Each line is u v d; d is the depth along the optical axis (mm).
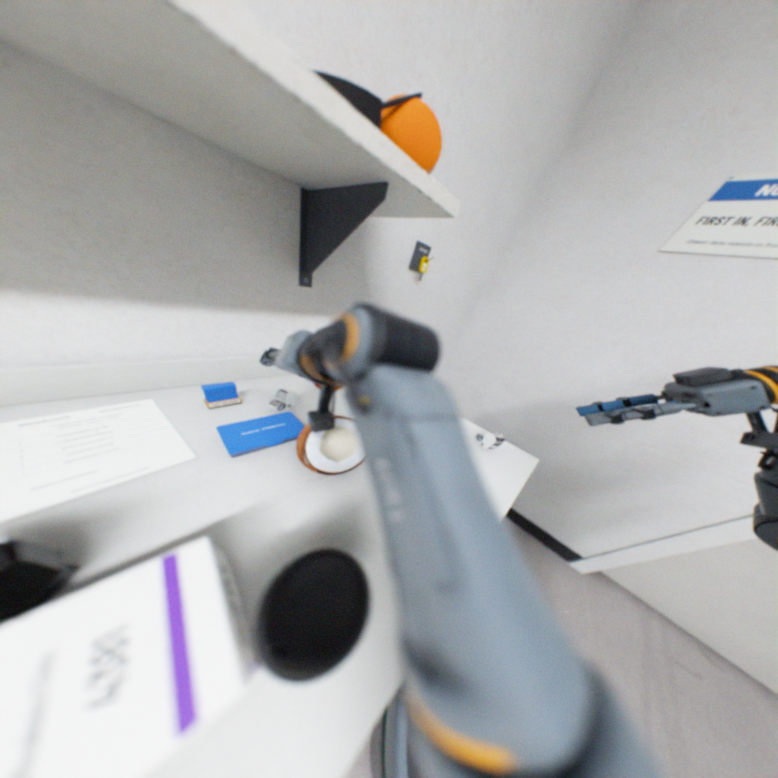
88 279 286
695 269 569
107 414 321
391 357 123
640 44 520
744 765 630
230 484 267
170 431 319
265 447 325
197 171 282
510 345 923
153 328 358
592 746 64
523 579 85
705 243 546
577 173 649
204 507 238
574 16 430
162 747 90
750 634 777
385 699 152
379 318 115
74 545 189
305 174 299
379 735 492
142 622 118
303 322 514
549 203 708
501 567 83
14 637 106
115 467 255
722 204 515
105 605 120
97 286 295
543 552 1082
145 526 212
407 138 253
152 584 131
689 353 620
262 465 301
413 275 625
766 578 709
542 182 695
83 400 337
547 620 81
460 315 940
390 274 574
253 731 132
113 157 242
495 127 483
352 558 148
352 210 312
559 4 402
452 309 869
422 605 86
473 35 358
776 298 510
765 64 440
